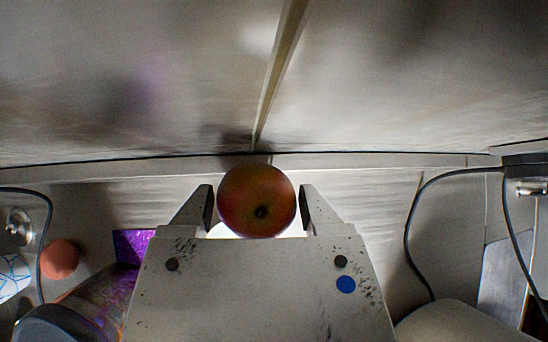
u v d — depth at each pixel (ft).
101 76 0.165
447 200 1.293
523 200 1.476
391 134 0.516
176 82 0.205
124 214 0.989
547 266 1.498
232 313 0.265
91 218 0.956
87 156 0.591
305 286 0.301
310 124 0.414
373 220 1.197
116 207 0.982
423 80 0.210
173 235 0.392
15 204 0.863
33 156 0.475
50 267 0.742
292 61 0.183
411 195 1.242
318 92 0.256
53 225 0.913
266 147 0.680
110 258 0.970
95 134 0.356
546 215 1.570
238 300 0.279
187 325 0.245
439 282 1.284
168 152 0.661
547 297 1.437
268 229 0.515
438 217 1.278
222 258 0.326
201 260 0.319
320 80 0.223
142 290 0.271
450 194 1.298
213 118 0.343
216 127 0.402
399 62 0.177
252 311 0.269
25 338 0.389
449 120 0.367
